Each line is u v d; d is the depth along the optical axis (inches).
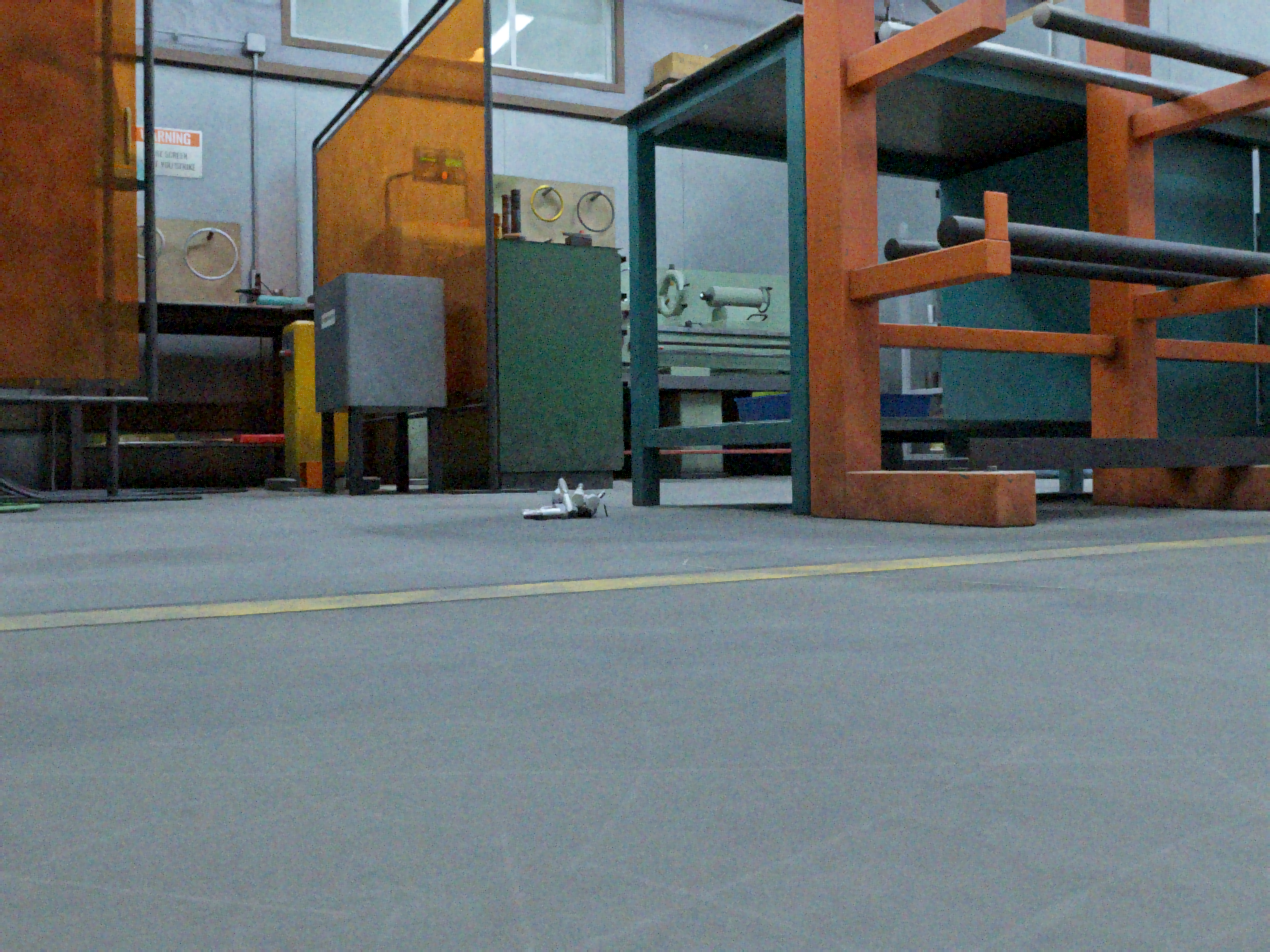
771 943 9.75
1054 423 102.69
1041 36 253.87
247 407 246.35
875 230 79.52
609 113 284.87
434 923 10.27
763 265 308.00
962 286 121.18
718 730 17.55
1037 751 15.97
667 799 14.00
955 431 122.49
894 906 10.51
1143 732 16.93
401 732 17.68
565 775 15.14
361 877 11.45
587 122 284.32
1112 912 10.26
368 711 19.22
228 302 245.06
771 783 14.62
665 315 273.26
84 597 36.65
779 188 310.31
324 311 165.63
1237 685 20.22
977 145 117.12
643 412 106.54
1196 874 11.14
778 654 24.34
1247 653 23.44
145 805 13.94
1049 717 18.04
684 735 17.27
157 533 72.13
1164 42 76.95
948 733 17.12
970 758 15.67
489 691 20.80
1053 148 110.08
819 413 80.71
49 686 21.65
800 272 84.38
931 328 83.36
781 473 293.60
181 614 31.97
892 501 74.10
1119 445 76.05
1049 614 29.79
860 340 78.94
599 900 10.78
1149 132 89.91
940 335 83.75
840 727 17.62
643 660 23.84
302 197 252.88
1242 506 82.92
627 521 79.32
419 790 14.51
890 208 299.40
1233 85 83.46
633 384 107.51
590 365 171.16
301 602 34.50
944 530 64.73
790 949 9.62
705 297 275.37
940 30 70.26
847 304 78.43
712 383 260.35
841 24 78.19
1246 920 9.99
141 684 21.79
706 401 263.31
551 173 279.96
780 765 15.48
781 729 17.56
